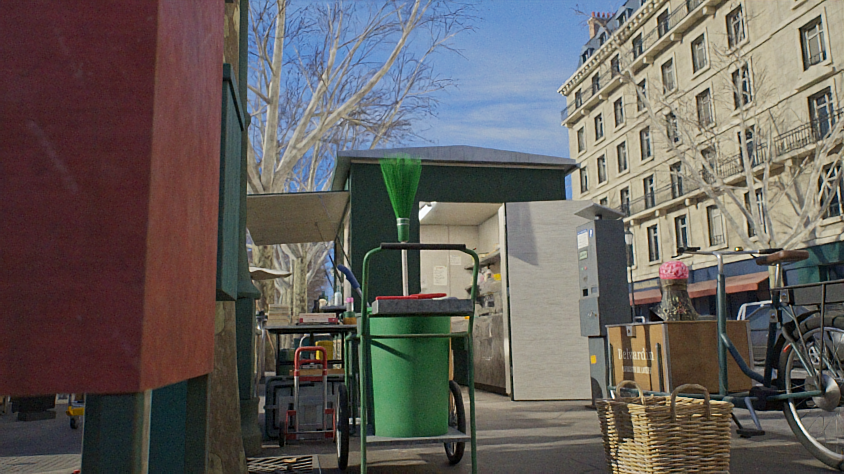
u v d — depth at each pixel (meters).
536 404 6.070
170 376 1.088
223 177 1.853
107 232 0.910
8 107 0.912
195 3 1.305
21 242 0.887
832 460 2.811
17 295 0.875
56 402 7.322
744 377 3.709
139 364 0.889
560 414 5.190
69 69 0.937
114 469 0.867
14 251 0.883
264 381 10.714
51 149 0.914
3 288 0.873
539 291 6.555
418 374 2.688
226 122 1.882
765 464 2.968
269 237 8.791
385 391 2.703
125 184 0.925
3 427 5.100
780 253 3.057
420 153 6.598
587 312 5.658
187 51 1.219
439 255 9.929
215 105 1.627
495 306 8.168
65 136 0.920
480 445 3.696
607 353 5.449
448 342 2.830
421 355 2.701
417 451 3.534
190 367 1.289
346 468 3.085
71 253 0.896
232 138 2.043
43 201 0.901
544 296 6.543
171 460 1.852
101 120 0.933
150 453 1.845
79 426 5.059
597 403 2.871
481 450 3.522
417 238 6.548
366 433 2.811
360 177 6.542
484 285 8.015
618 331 4.189
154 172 0.955
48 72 0.930
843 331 2.777
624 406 2.589
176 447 1.860
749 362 3.730
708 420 2.455
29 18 0.938
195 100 1.317
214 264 1.639
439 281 9.861
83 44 0.946
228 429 2.744
